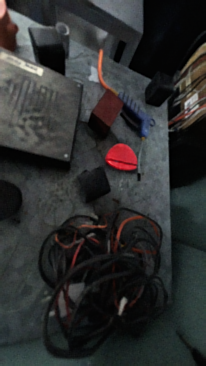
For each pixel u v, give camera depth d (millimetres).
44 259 228
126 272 179
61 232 230
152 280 190
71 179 266
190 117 588
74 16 1338
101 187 217
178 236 904
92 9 437
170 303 305
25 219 226
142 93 377
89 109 305
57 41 230
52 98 210
